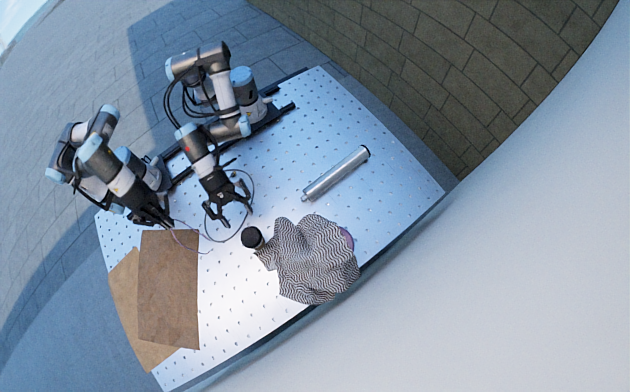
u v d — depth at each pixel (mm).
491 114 1256
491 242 204
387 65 1777
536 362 53
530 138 471
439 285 226
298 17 2279
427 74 1508
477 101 1293
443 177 1888
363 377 153
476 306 130
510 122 1162
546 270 93
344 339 301
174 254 754
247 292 723
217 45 516
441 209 1086
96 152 338
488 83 1145
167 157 875
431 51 1347
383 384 125
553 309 67
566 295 65
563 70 691
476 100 1296
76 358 1178
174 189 842
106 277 1515
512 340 75
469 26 1003
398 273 486
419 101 1746
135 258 739
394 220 815
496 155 974
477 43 1037
